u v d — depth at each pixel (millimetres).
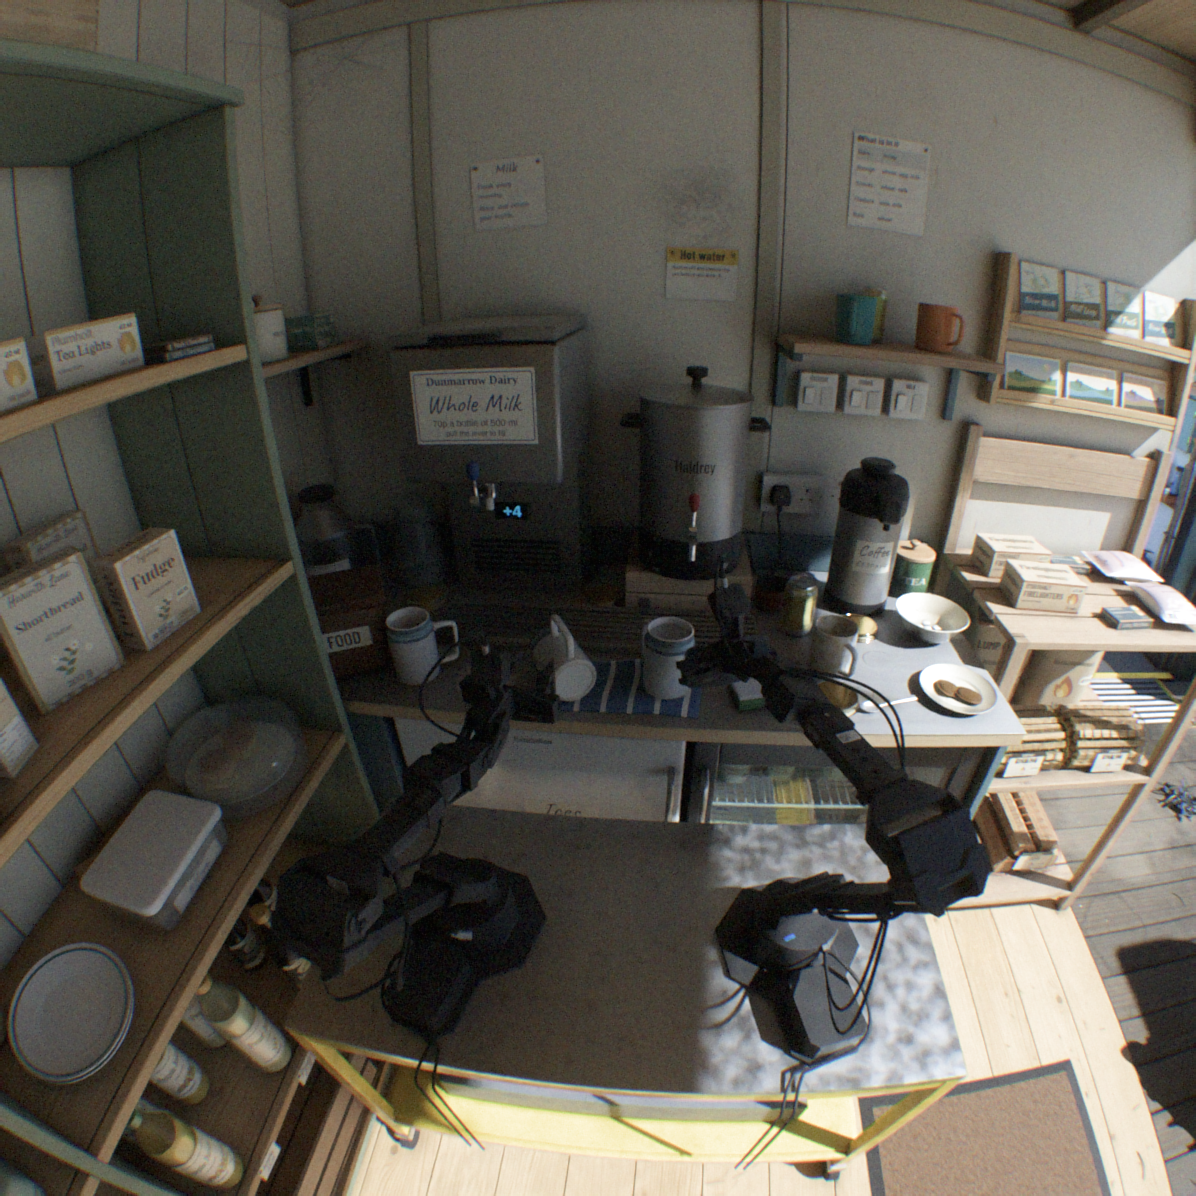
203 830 705
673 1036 685
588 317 1242
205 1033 729
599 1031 693
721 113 1007
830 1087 603
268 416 751
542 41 961
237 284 650
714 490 1108
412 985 694
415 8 920
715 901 876
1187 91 753
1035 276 1054
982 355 1171
